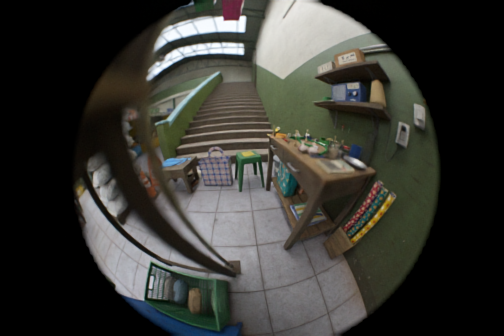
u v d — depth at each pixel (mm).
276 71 1621
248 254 656
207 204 1125
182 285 280
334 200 767
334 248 521
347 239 427
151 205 89
